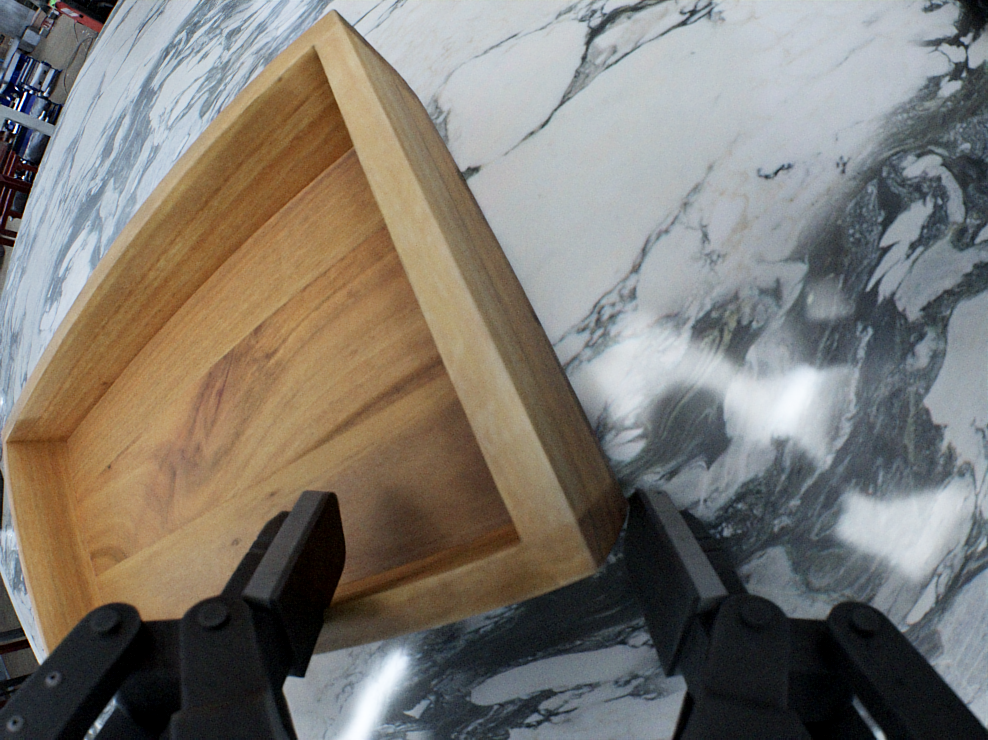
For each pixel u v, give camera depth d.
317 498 0.097
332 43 0.105
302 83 0.118
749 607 0.061
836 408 0.098
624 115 0.126
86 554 0.211
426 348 0.132
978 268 0.084
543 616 0.122
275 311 0.157
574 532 0.071
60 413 0.202
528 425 0.075
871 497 0.092
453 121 0.149
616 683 0.111
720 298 0.112
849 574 0.092
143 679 0.052
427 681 0.133
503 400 0.077
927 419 0.088
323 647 0.088
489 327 0.082
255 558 0.082
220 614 0.060
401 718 0.136
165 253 0.150
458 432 0.125
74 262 0.271
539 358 0.104
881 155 0.096
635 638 0.111
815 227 0.103
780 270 0.107
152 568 0.181
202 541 0.165
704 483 0.110
